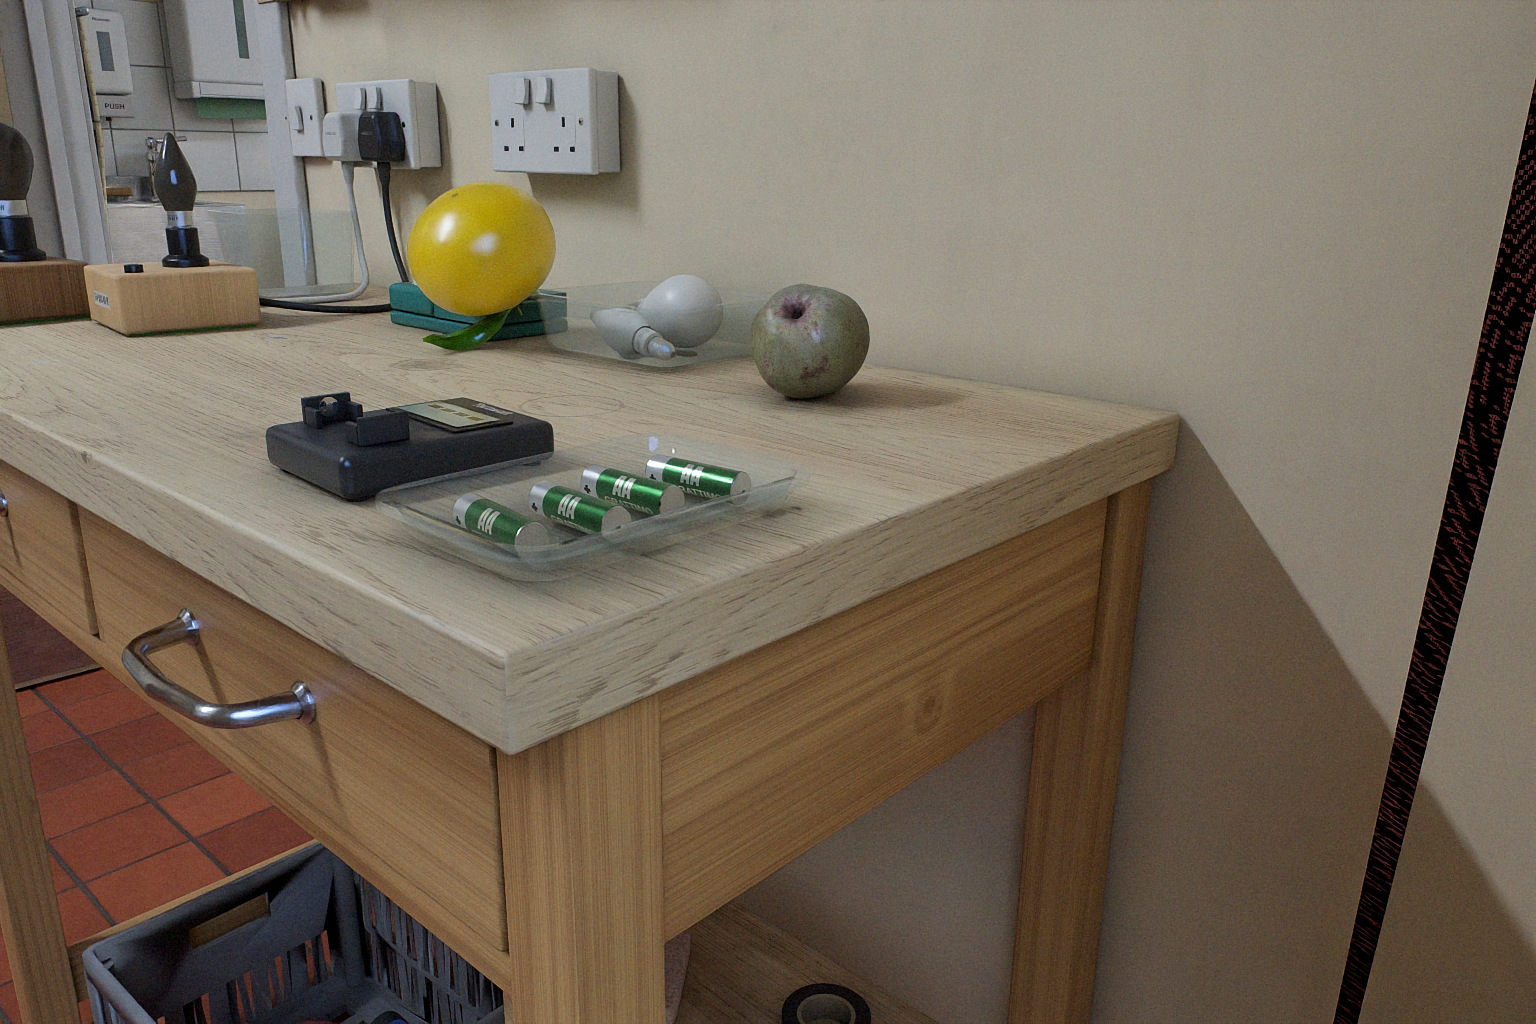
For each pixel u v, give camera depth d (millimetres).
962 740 618
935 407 706
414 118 1139
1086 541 681
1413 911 673
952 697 600
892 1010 824
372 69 1228
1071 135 714
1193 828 758
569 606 388
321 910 1377
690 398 723
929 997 957
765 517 487
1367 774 674
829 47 823
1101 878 795
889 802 940
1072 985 796
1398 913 679
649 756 423
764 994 838
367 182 1283
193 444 595
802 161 861
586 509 442
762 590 436
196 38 2833
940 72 767
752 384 770
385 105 1161
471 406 588
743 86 885
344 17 1243
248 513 483
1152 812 777
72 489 608
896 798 934
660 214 976
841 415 681
